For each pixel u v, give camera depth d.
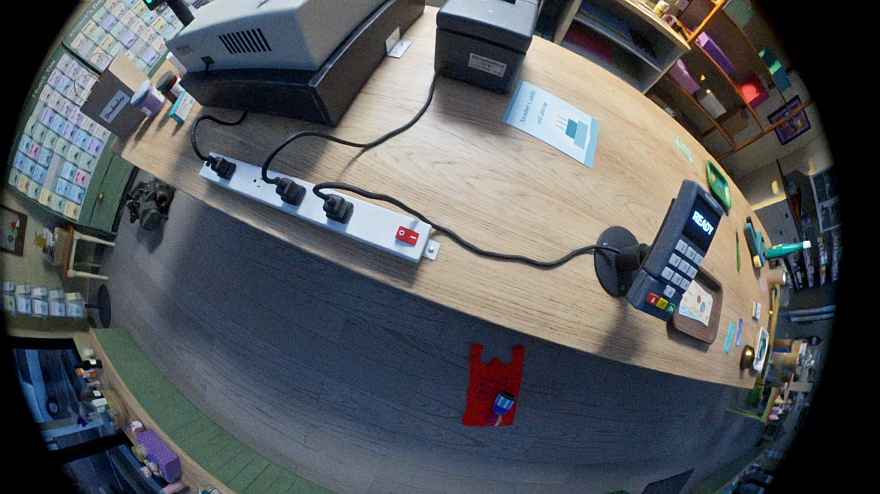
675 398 1.086
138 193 1.063
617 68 1.113
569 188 0.362
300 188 0.311
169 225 1.311
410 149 0.371
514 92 0.391
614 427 1.087
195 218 1.316
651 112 0.401
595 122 0.385
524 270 0.342
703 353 0.307
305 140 0.377
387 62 0.405
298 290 1.245
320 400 1.150
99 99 0.219
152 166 0.382
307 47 0.237
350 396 1.157
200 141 0.385
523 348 1.170
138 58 0.809
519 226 0.352
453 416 1.140
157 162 0.383
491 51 0.303
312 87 0.278
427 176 0.364
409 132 0.377
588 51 1.112
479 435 1.118
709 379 0.293
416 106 0.385
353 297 1.241
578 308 0.332
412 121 0.373
